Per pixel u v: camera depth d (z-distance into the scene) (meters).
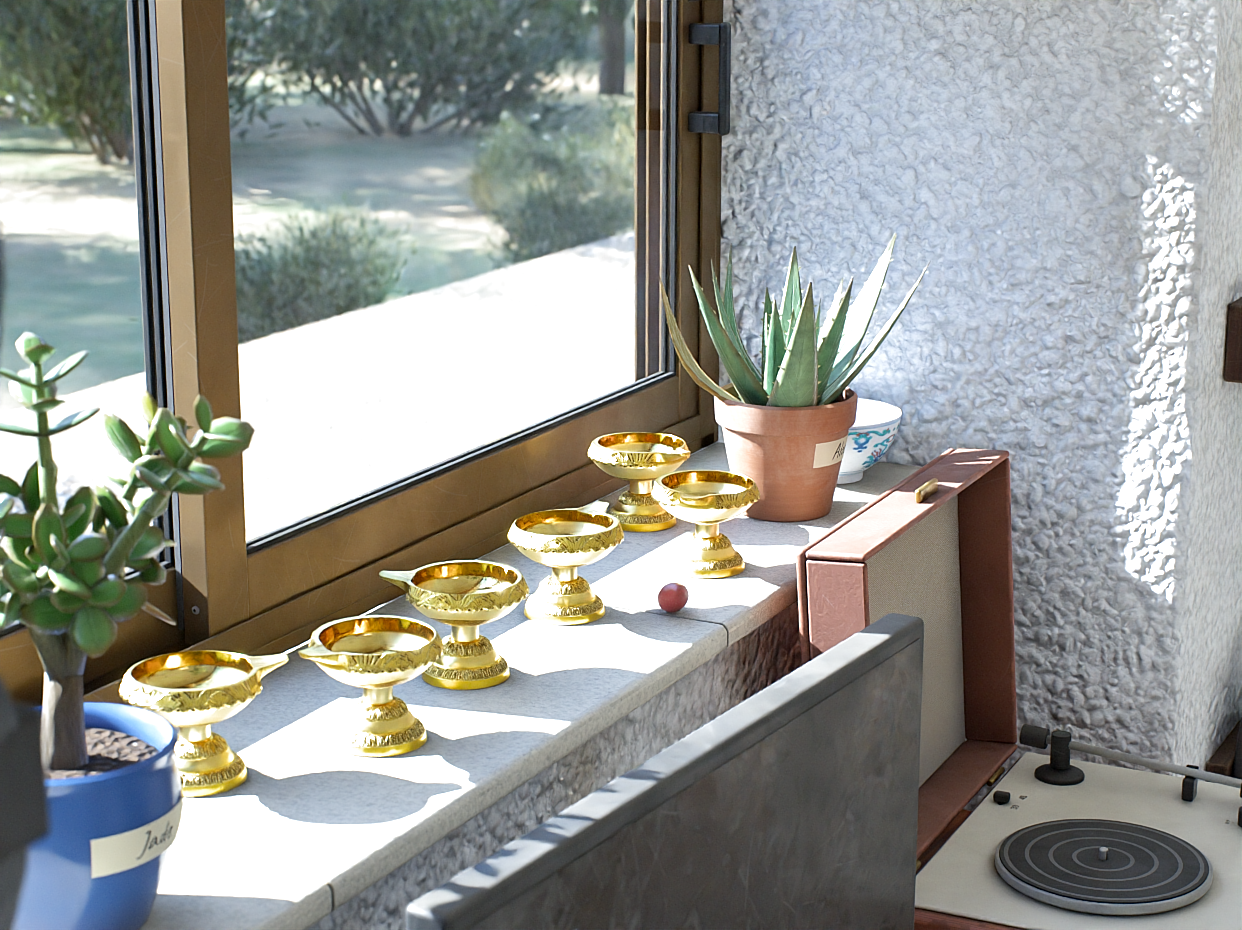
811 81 2.165
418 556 1.819
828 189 2.181
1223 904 1.801
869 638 1.456
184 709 1.385
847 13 2.136
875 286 2.096
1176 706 2.137
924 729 2.034
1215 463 2.156
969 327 2.147
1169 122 2.023
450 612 1.576
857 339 2.071
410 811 1.393
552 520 1.781
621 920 1.207
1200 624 2.178
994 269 2.124
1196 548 2.128
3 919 0.653
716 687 1.800
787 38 2.168
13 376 1.161
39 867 1.176
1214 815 1.970
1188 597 2.123
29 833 0.643
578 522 1.781
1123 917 1.778
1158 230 2.048
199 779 1.415
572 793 1.602
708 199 2.207
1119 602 2.136
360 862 1.325
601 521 1.769
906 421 2.195
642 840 1.215
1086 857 1.856
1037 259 2.103
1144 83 2.025
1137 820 1.959
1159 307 2.062
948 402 2.172
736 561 1.859
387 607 1.776
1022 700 2.202
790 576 1.853
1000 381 2.145
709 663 1.783
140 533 1.180
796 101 2.177
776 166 2.199
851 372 2.005
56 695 1.207
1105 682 2.160
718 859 1.291
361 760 1.472
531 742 1.503
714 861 1.288
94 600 1.165
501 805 1.516
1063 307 2.102
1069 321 2.102
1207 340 2.077
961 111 2.106
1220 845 1.909
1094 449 2.116
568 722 1.538
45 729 1.213
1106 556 2.134
